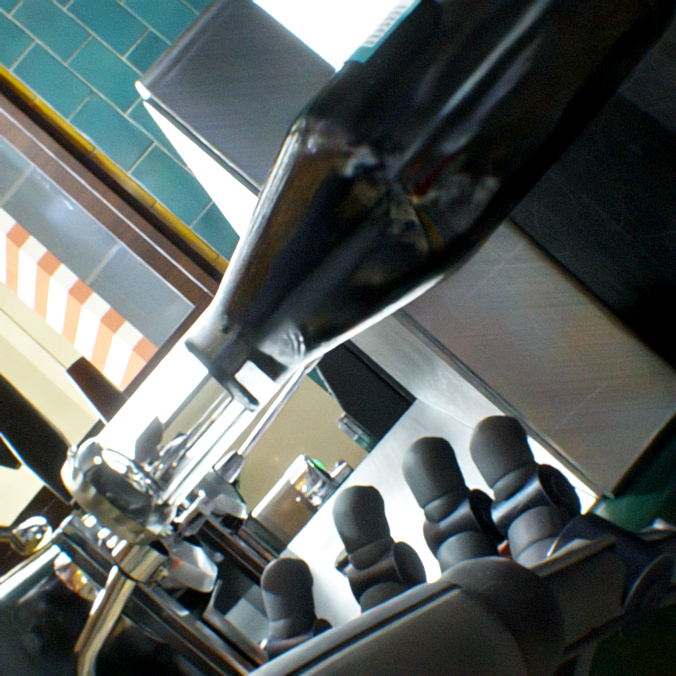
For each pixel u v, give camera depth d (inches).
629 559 6.08
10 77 89.11
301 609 8.39
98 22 89.15
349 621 5.02
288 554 30.07
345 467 45.47
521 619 5.12
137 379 92.43
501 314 13.09
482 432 8.21
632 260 16.98
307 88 13.09
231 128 13.08
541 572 5.61
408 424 35.55
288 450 89.11
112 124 89.13
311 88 13.09
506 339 13.09
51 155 92.44
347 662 4.56
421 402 36.97
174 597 19.90
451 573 5.47
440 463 8.68
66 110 89.13
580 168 15.04
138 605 18.89
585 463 13.09
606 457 13.09
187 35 13.18
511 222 13.16
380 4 15.35
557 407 13.09
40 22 89.14
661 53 10.02
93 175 86.76
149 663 19.67
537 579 5.39
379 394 56.16
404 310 13.09
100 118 89.13
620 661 12.77
